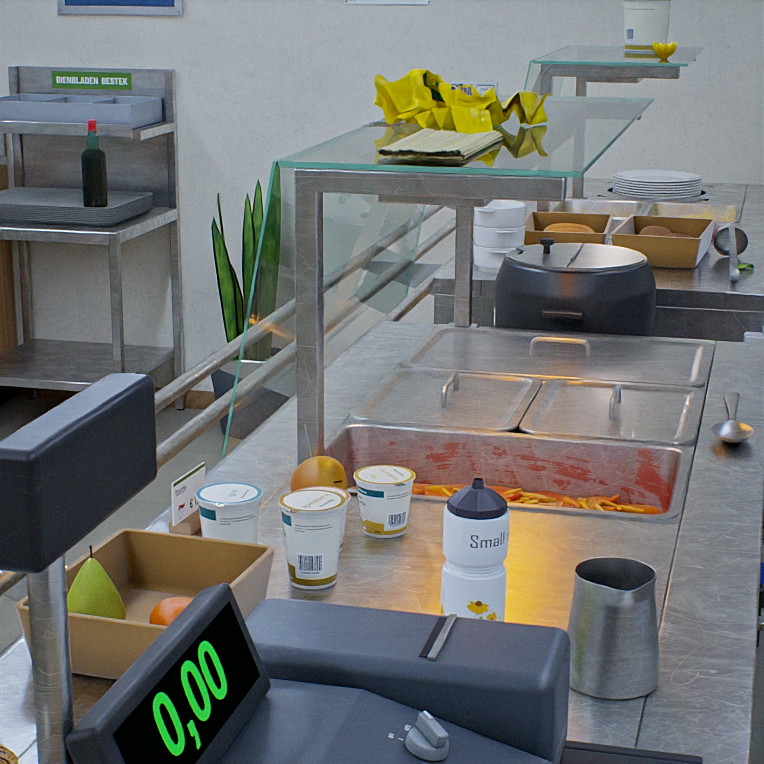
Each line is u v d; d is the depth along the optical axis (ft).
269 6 17.456
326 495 5.934
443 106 7.923
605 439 7.703
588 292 10.123
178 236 18.291
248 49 17.637
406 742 3.509
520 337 9.775
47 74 18.219
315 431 6.752
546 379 8.824
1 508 2.741
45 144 18.445
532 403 8.275
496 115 7.803
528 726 3.668
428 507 6.768
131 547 5.842
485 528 4.792
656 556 6.223
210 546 5.741
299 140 17.757
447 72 17.156
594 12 16.617
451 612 4.895
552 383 8.665
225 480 7.108
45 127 17.241
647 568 5.126
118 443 3.049
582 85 15.120
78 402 3.005
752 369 9.059
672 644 5.425
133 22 17.887
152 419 3.212
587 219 12.999
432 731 3.484
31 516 2.732
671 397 8.451
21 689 5.076
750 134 16.540
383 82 7.893
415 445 7.871
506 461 7.769
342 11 17.270
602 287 10.139
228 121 17.905
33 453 2.713
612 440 7.672
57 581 2.882
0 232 16.878
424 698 3.716
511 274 10.395
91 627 5.073
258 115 17.801
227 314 17.482
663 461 7.578
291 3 17.387
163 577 5.814
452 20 17.002
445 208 17.541
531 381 8.713
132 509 15.443
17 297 19.119
